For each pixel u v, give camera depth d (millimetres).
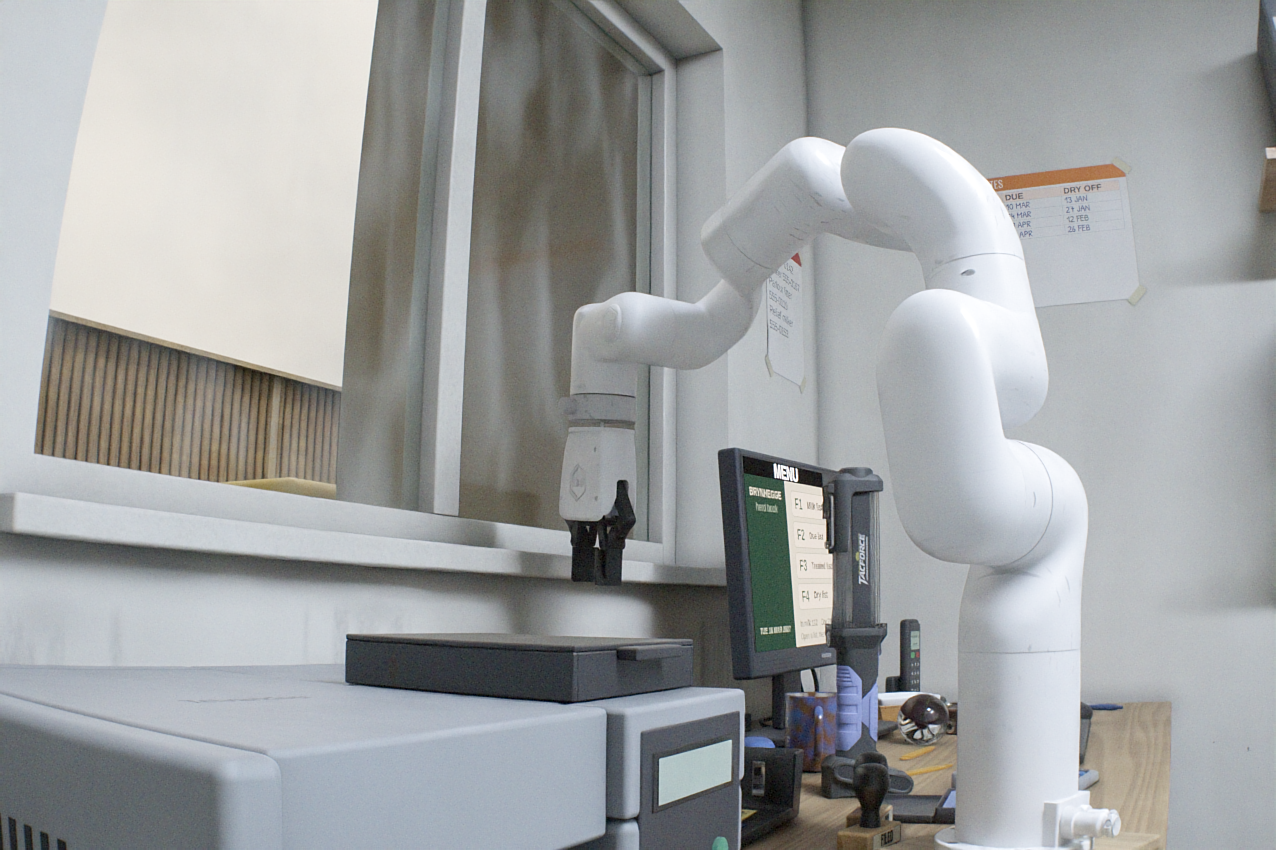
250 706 484
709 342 1180
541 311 2738
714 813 631
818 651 1568
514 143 2872
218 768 321
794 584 1527
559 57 2848
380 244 3049
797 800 972
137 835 334
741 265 1040
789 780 991
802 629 1528
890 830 818
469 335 2838
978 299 806
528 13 2930
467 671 607
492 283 2828
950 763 1285
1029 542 741
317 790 367
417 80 3093
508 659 595
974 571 808
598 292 2665
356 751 388
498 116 2916
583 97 2786
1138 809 904
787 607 1496
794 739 1264
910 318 761
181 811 324
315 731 408
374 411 2958
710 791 626
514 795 475
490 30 2988
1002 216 827
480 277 2851
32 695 437
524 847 478
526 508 2667
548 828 496
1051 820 710
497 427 2747
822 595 1607
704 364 1196
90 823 348
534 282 2763
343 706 513
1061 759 726
